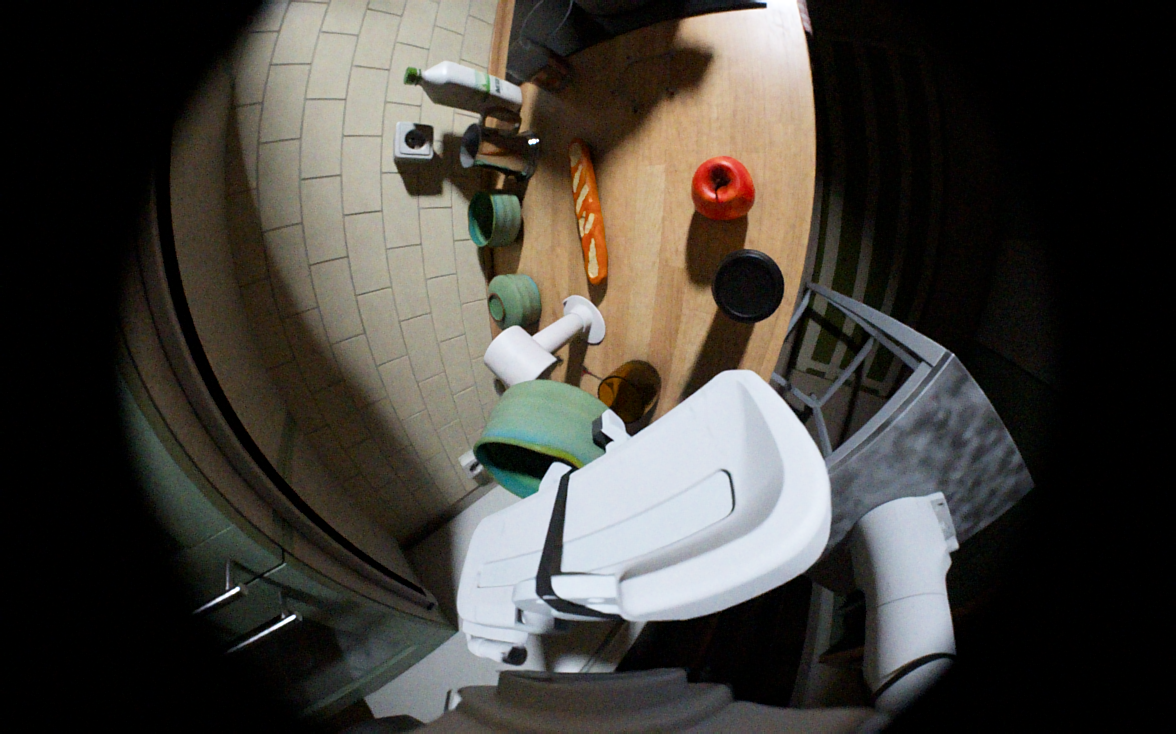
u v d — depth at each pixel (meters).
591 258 0.348
